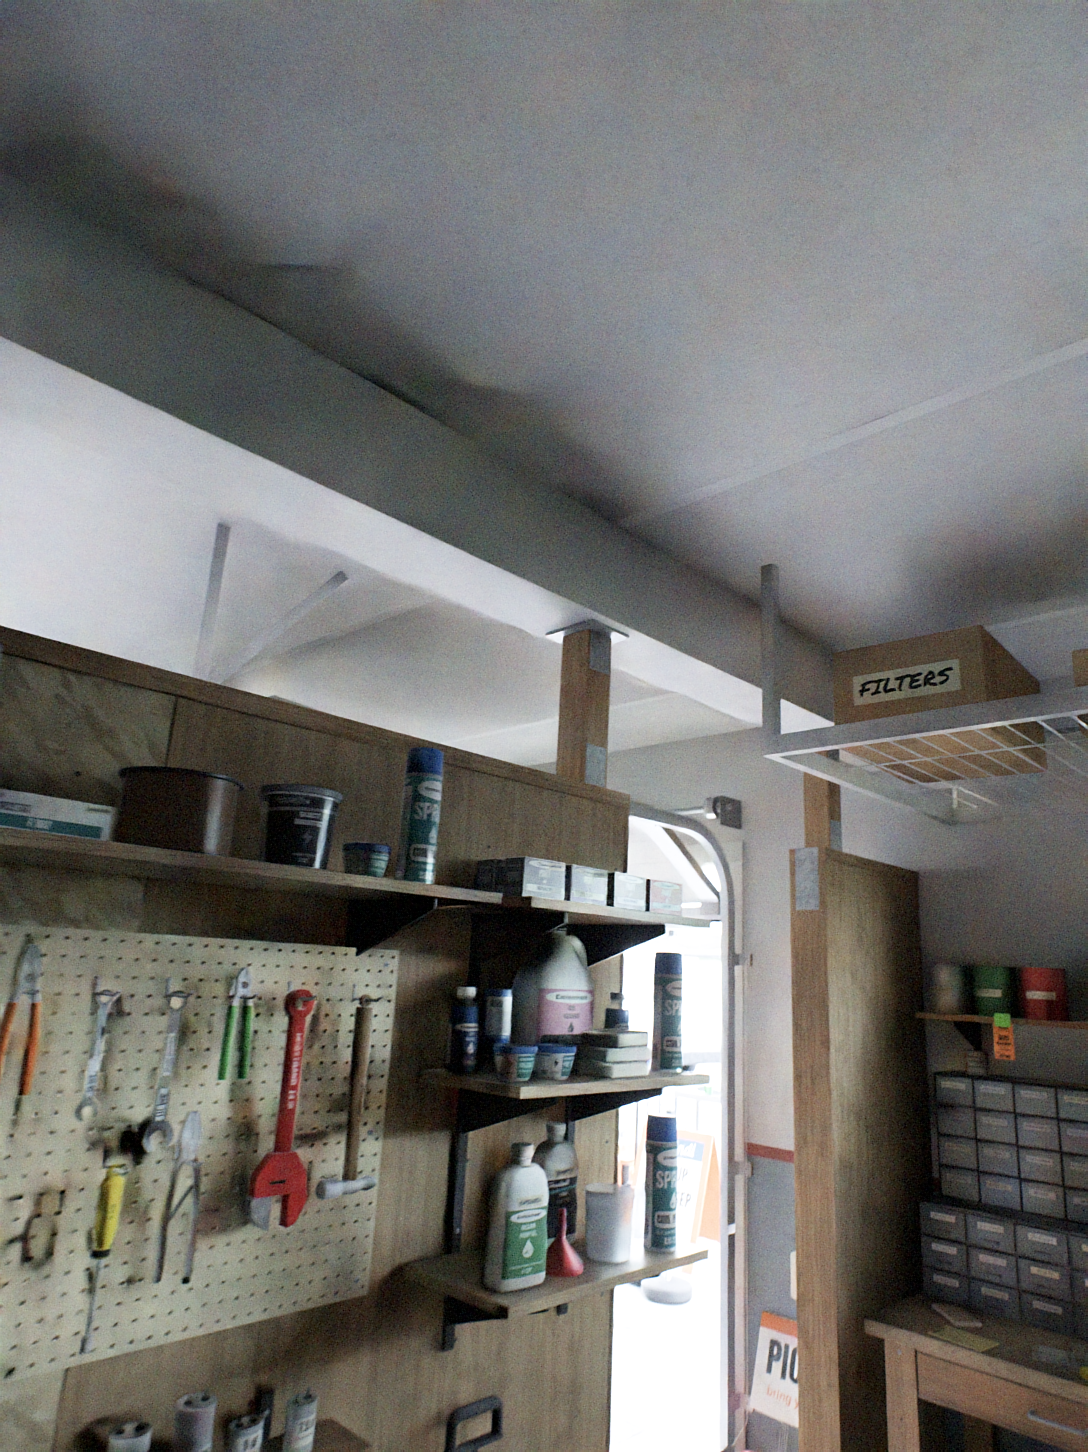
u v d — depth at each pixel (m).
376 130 1.251
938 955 3.300
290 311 1.608
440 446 1.900
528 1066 1.585
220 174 1.334
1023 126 1.197
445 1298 1.662
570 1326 1.875
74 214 1.411
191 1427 1.232
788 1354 3.311
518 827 1.972
